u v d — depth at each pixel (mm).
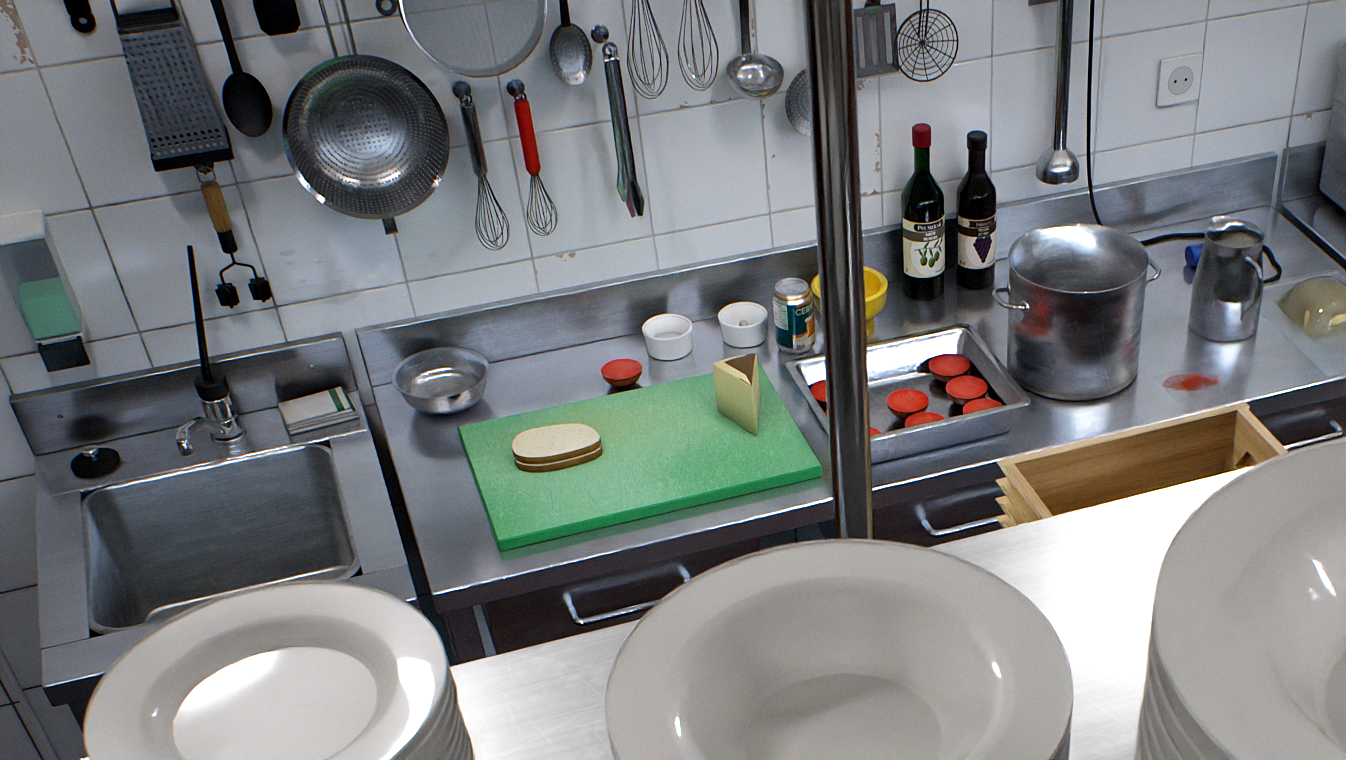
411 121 2511
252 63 2392
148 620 2704
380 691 830
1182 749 616
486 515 2514
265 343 2668
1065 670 780
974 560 1058
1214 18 2926
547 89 2573
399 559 2439
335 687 835
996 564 1055
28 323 2443
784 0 2621
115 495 2579
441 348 2741
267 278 2601
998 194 2995
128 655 833
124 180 2430
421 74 2489
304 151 2465
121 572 2633
